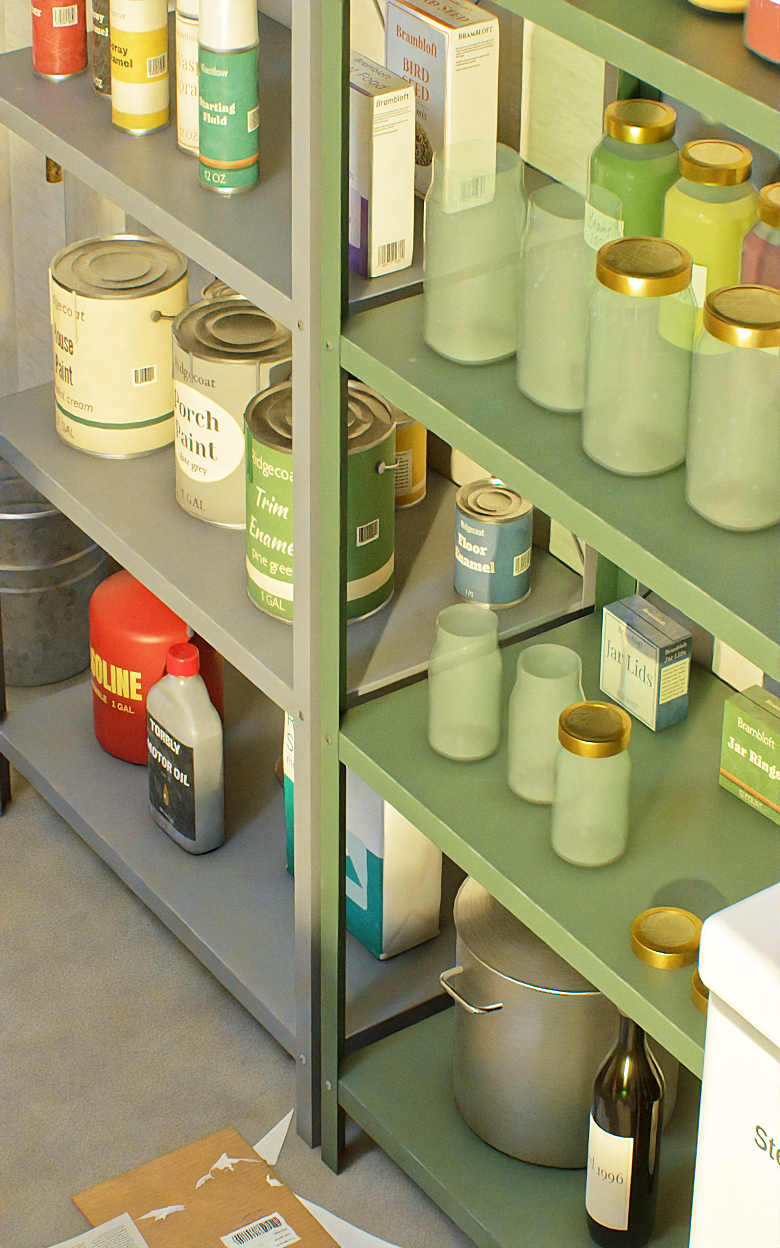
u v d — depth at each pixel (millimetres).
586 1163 3175
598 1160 3035
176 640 3723
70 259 3581
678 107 3023
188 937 3533
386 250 3008
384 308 2956
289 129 3333
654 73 2395
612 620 3125
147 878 3603
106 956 3683
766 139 2299
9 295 4463
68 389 3572
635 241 2656
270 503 3225
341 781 3173
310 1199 3323
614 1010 3093
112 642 3736
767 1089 2233
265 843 3667
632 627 3099
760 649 2467
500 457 2723
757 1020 2216
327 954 3242
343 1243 3264
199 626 3309
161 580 3360
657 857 2928
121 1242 3251
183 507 3480
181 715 3576
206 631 3298
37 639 4146
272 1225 3281
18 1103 3449
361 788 3403
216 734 3581
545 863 2917
